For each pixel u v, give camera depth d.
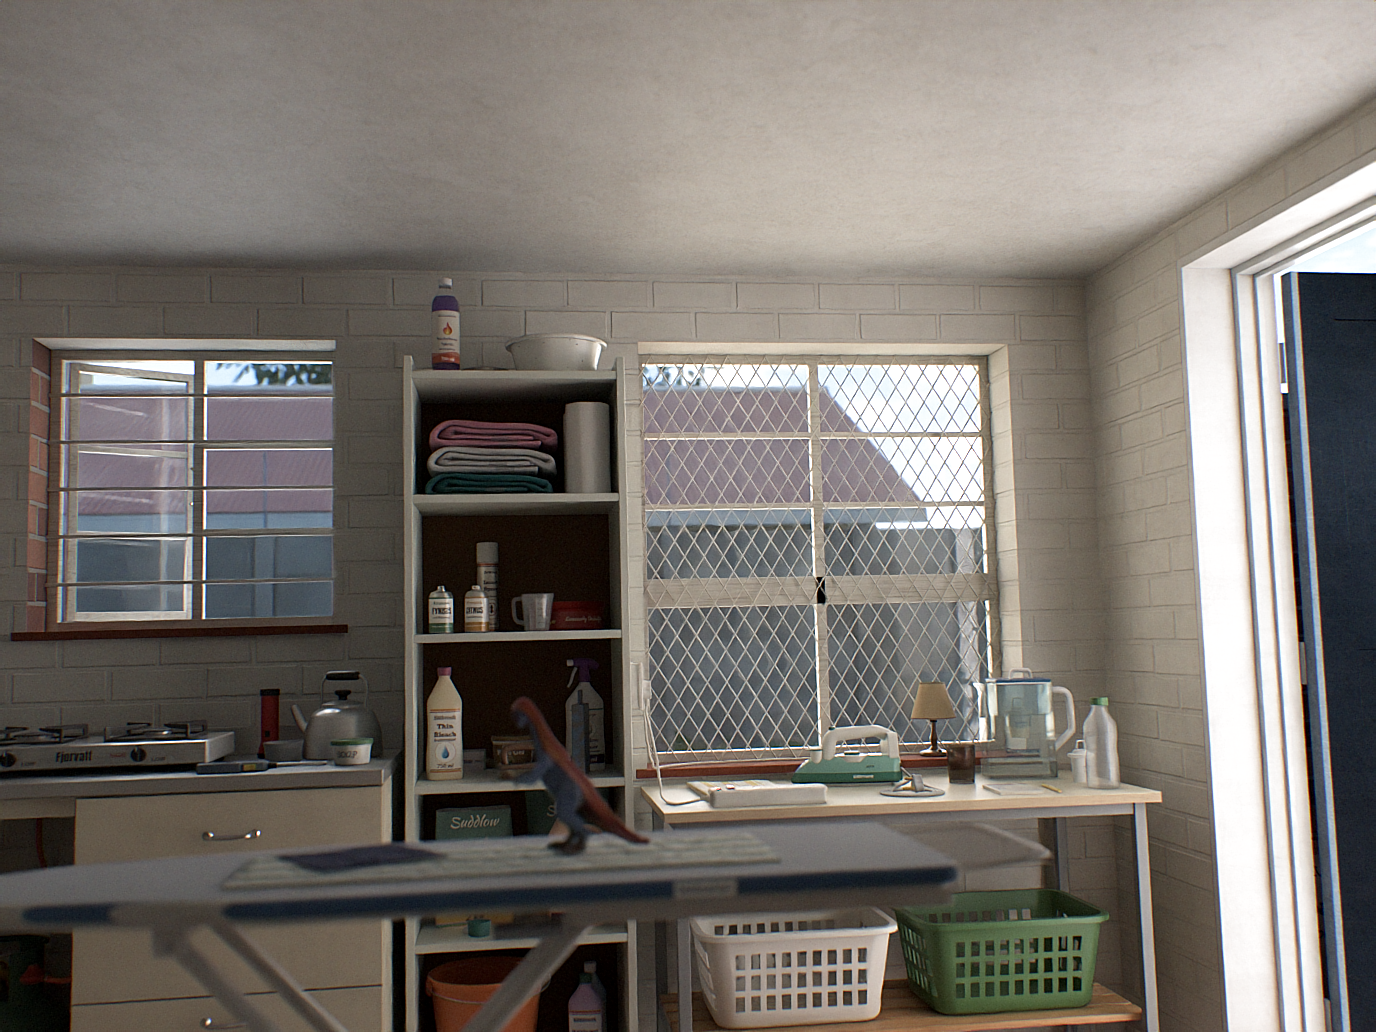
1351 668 3.140
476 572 3.467
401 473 3.470
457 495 3.140
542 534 3.500
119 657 3.333
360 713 3.166
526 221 3.131
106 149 2.621
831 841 1.737
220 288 3.451
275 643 3.387
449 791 3.074
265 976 1.678
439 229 3.176
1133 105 2.526
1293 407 3.201
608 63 2.280
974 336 3.722
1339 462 3.185
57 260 3.359
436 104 2.436
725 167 2.801
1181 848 3.281
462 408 3.502
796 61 2.291
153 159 2.680
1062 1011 3.126
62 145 2.596
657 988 3.371
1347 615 3.151
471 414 3.503
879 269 3.625
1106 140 2.704
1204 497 3.198
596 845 1.735
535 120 2.522
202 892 1.494
